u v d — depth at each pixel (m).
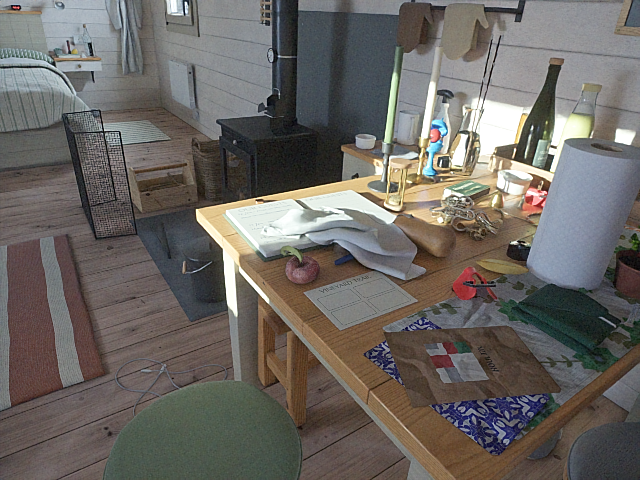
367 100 2.161
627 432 0.783
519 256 0.804
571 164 0.665
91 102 5.000
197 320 1.770
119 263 2.127
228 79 3.578
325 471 1.212
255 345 1.083
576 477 0.706
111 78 5.014
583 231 0.678
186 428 0.746
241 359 1.077
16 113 3.032
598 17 1.267
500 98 1.590
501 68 1.560
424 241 0.795
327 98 2.438
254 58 3.117
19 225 2.429
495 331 0.615
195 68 4.165
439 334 0.601
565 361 0.569
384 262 0.769
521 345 0.591
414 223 0.822
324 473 1.207
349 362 0.550
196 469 0.680
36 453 1.211
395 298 0.678
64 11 4.510
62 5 4.372
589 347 0.580
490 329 0.618
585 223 0.672
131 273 2.054
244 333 1.044
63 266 2.061
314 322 0.617
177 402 0.795
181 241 2.345
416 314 0.644
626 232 0.946
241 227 0.847
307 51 2.497
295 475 0.689
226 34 3.418
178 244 2.314
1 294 1.846
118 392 1.420
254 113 3.318
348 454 1.263
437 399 0.499
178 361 1.560
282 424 0.766
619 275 0.720
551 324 0.616
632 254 0.750
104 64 4.917
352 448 1.282
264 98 3.125
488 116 1.649
